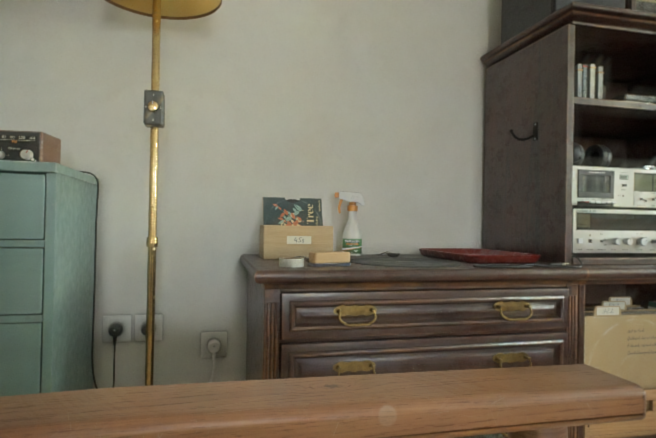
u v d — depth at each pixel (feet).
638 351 4.452
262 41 5.164
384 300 3.715
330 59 5.343
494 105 5.545
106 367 4.782
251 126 5.132
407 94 5.560
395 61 5.526
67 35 4.711
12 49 4.598
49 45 4.673
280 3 5.212
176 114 4.950
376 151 5.467
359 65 5.423
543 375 1.201
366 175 5.437
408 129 5.561
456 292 3.877
